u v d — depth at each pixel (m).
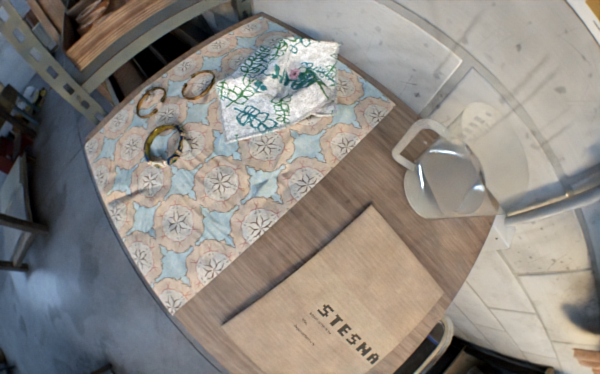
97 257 1.081
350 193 0.270
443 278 0.234
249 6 0.404
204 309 0.218
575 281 0.138
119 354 0.856
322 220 0.258
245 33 0.368
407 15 0.211
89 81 0.257
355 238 0.248
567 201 0.133
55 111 1.505
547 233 0.194
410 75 0.281
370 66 0.328
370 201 0.267
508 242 0.247
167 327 0.983
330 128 0.299
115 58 0.273
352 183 0.274
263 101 0.302
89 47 0.243
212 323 0.212
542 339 0.246
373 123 0.304
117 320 0.950
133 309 0.996
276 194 0.266
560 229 0.165
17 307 0.720
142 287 1.053
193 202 0.260
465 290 0.538
